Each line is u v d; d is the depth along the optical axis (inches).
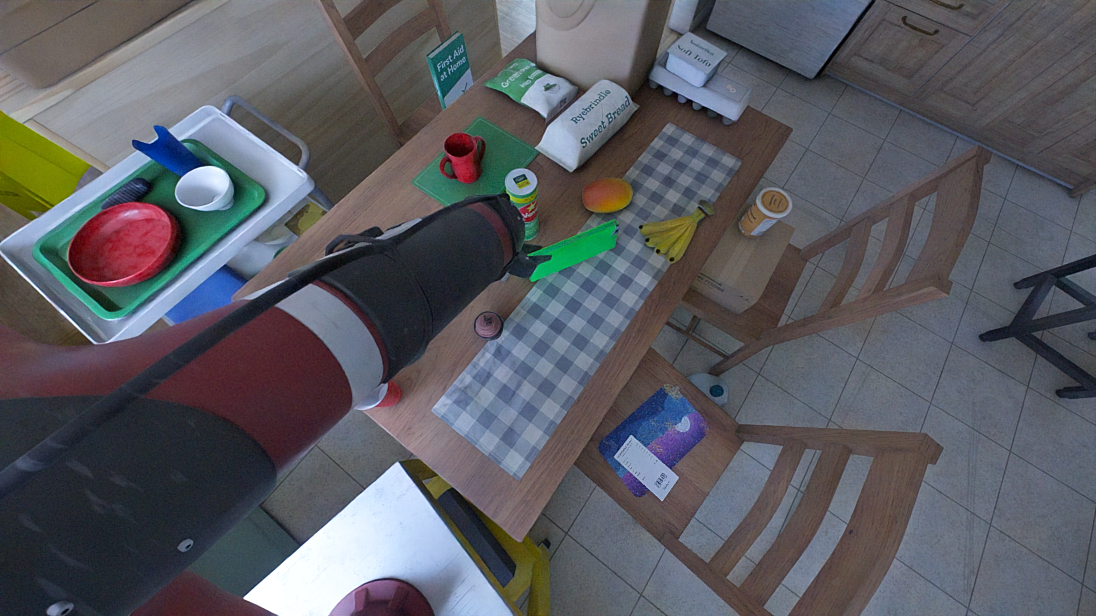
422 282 10.12
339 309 8.08
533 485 28.27
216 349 6.27
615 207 34.91
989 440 59.44
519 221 17.06
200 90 40.32
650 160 39.16
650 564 52.17
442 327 11.47
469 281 12.24
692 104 41.68
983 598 52.12
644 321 33.05
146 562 5.03
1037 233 73.18
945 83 74.35
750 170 39.16
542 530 53.16
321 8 38.99
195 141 37.02
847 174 76.74
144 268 31.25
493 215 15.06
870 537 21.77
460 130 39.77
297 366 6.98
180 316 41.71
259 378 6.43
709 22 86.70
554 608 50.10
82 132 35.17
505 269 24.23
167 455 5.18
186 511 5.33
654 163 39.04
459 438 29.25
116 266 32.76
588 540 52.92
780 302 46.83
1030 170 78.52
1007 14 63.44
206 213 35.12
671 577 51.73
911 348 64.28
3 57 29.66
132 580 4.95
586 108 35.60
